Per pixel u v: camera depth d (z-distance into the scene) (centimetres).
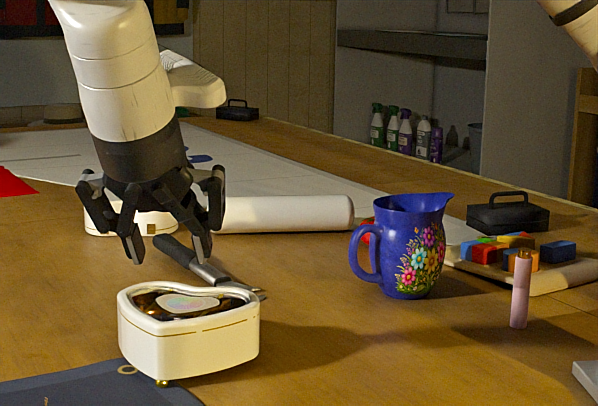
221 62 438.4
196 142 220.3
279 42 453.2
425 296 106.0
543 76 378.3
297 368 84.3
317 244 128.6
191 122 257.8
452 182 176.6
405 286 103.1
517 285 94.8
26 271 112.4
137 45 62.0
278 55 454.6
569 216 149.3
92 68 62.0
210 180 71.5
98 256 120.0
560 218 147.7
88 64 61.9
